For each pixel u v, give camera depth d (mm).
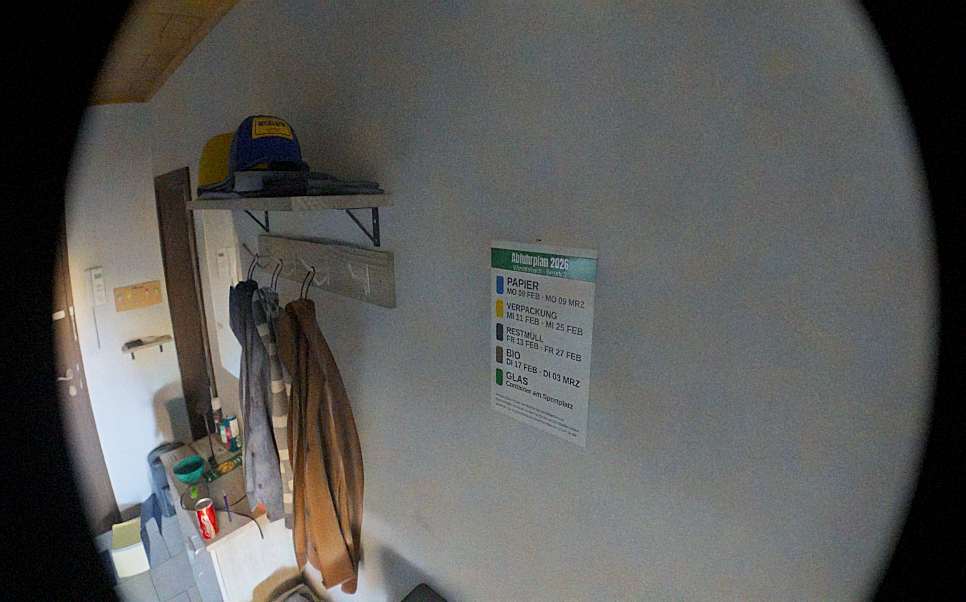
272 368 1166
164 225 2409
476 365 803
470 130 716
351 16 870
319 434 1086
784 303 462
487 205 720
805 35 397
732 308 502
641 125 535
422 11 739
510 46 637
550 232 650
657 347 572
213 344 1969
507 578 853
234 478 1690
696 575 585
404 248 881
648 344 580
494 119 680
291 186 713
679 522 591
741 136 462
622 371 612
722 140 476
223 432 1926
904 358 383
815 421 457
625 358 605
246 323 1252
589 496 687
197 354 2685
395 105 825
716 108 474
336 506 1123
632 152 549
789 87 419
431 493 970
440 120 756
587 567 714
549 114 616
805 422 465
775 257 461
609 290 604
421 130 791
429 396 912
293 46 1044
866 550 428
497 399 777
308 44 996
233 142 847
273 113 1168
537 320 688
